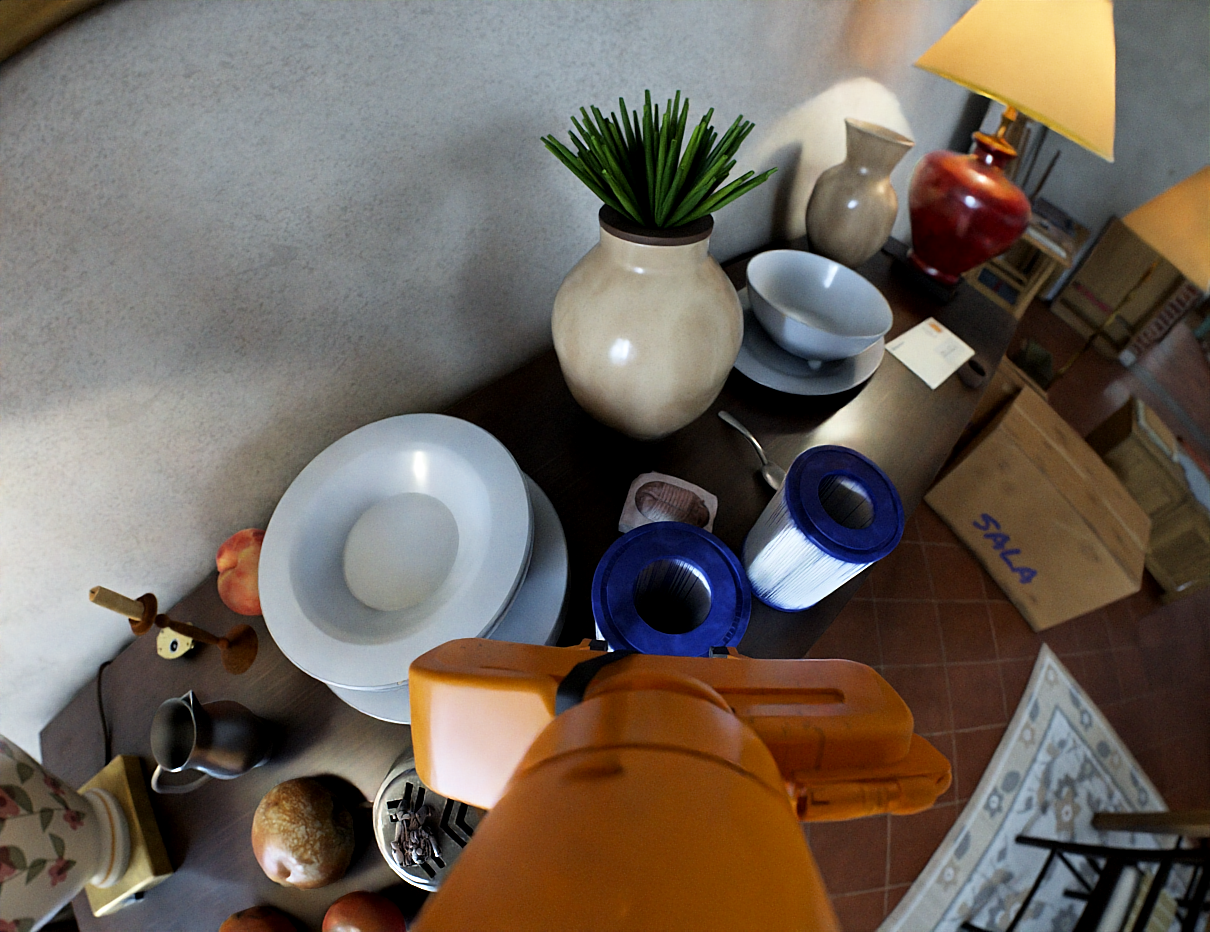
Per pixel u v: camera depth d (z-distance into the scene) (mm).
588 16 265
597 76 324
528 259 465
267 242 267
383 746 338
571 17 259
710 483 465
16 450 188
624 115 225
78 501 259
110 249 177
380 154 276
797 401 525
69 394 209
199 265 238
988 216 475
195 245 225
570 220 457
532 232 439
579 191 431
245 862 270
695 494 425
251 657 371
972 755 1044
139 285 210
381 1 176
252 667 369
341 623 268
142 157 154
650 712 89
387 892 272
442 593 288
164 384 275
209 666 367
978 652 1217
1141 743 899
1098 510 925
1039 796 913
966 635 1253
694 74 374
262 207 244
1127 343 1973
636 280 307
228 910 242
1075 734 990
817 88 483
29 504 217
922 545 1445
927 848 920
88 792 240
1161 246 674
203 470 356
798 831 63
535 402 530
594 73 320
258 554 359
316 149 239
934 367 566
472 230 391
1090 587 950
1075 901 675
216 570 444
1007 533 1221
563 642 386
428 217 350
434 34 219
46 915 113
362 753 334
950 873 856
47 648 287
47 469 220
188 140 170
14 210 106
